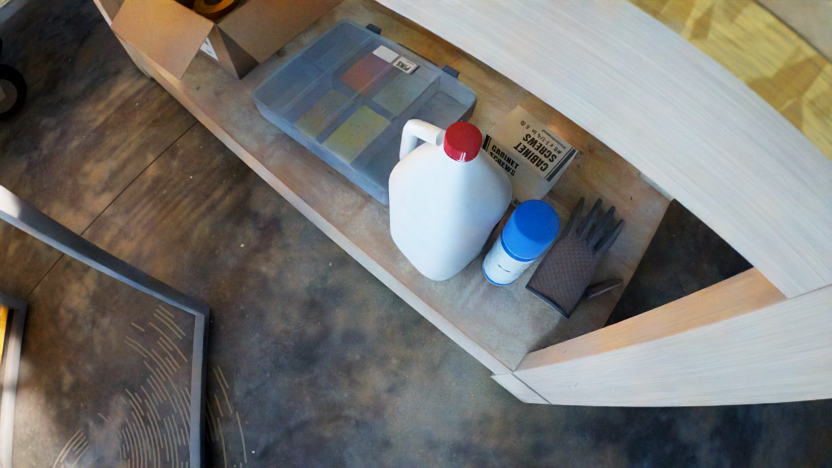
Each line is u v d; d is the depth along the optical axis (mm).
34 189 891
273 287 839
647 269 898
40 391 702
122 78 1043
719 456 733
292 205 911
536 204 519
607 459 735
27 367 718
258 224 890
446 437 746
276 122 763
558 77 165
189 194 909
